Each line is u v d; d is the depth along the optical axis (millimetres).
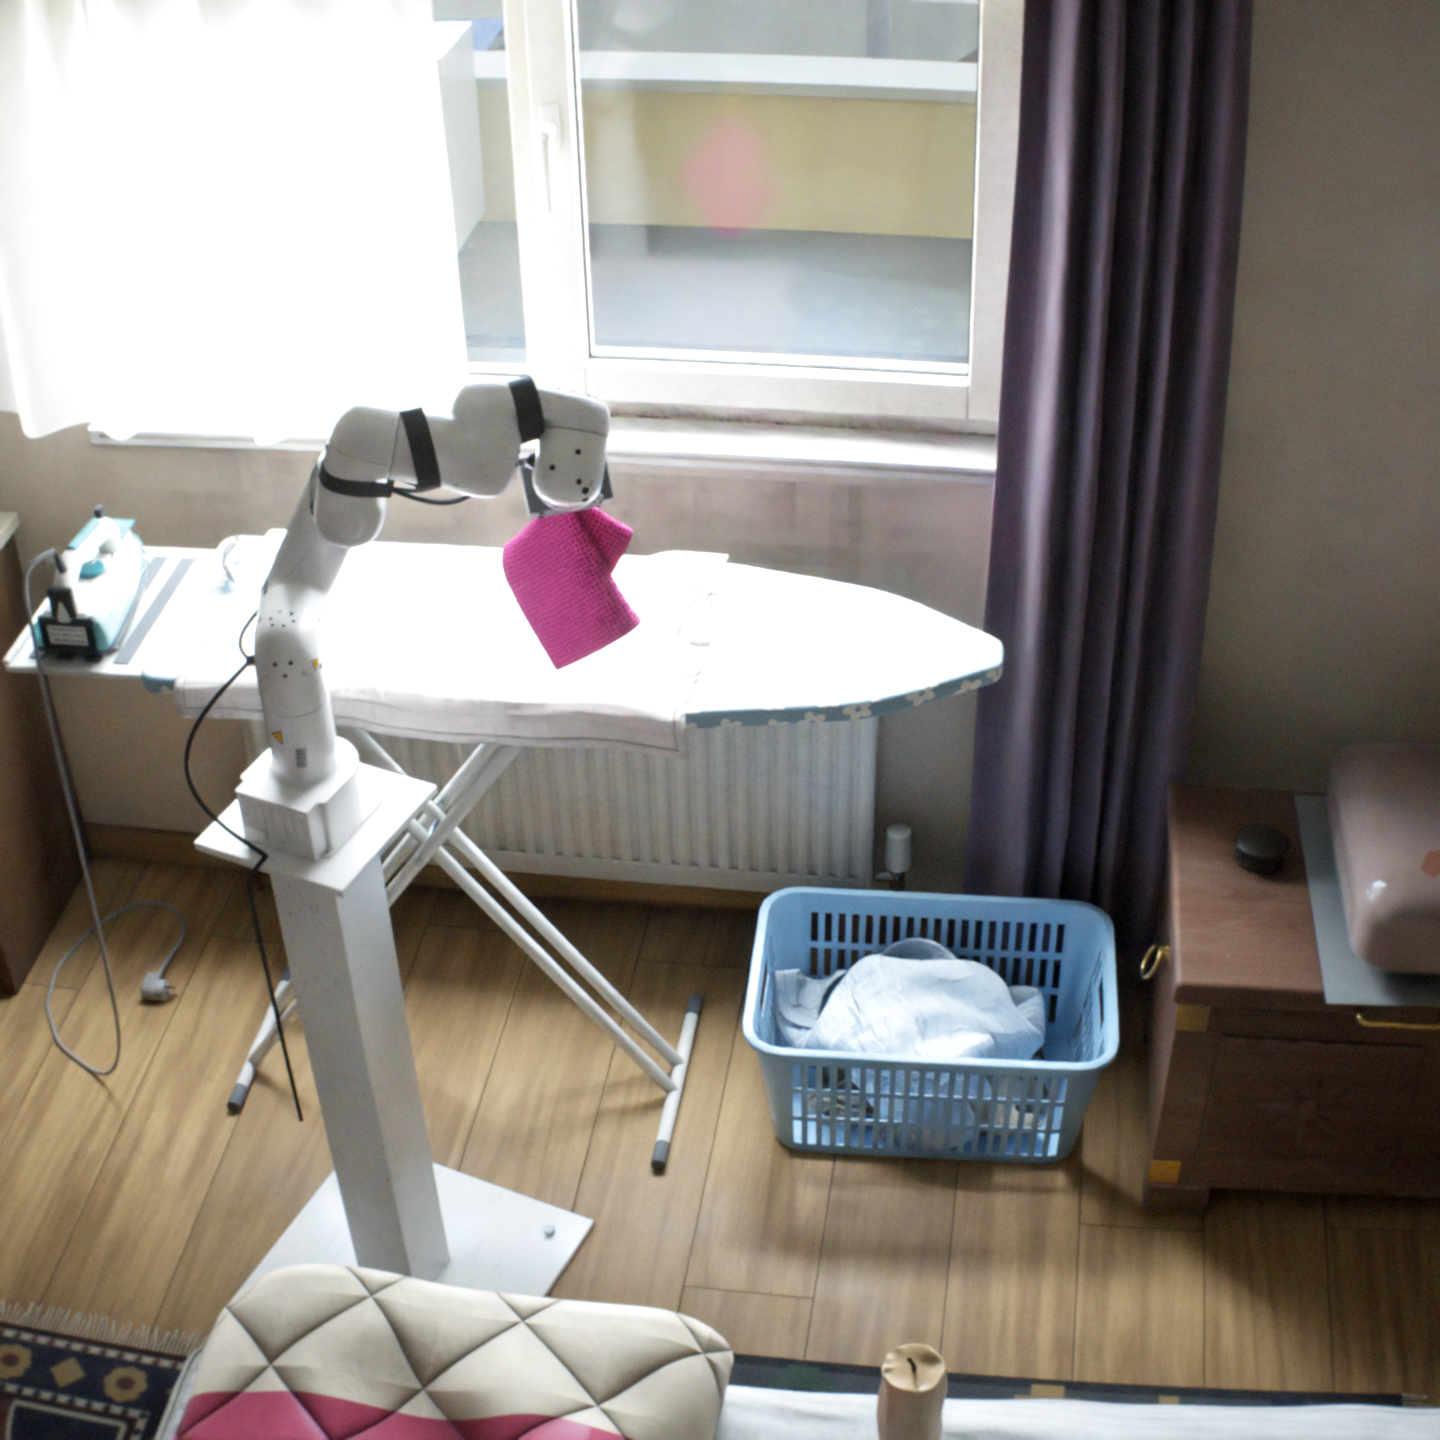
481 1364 2058
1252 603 3173
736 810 3435
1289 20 2620
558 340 3132
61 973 3570
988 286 2979
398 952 3612
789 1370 2874
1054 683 3187
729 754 3371
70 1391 2822
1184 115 2561
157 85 2766
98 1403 2807
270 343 2969
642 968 3572
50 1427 2766
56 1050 3413
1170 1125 2972
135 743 3672
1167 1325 2917
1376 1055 2830
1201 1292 2963
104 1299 2977
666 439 3156
